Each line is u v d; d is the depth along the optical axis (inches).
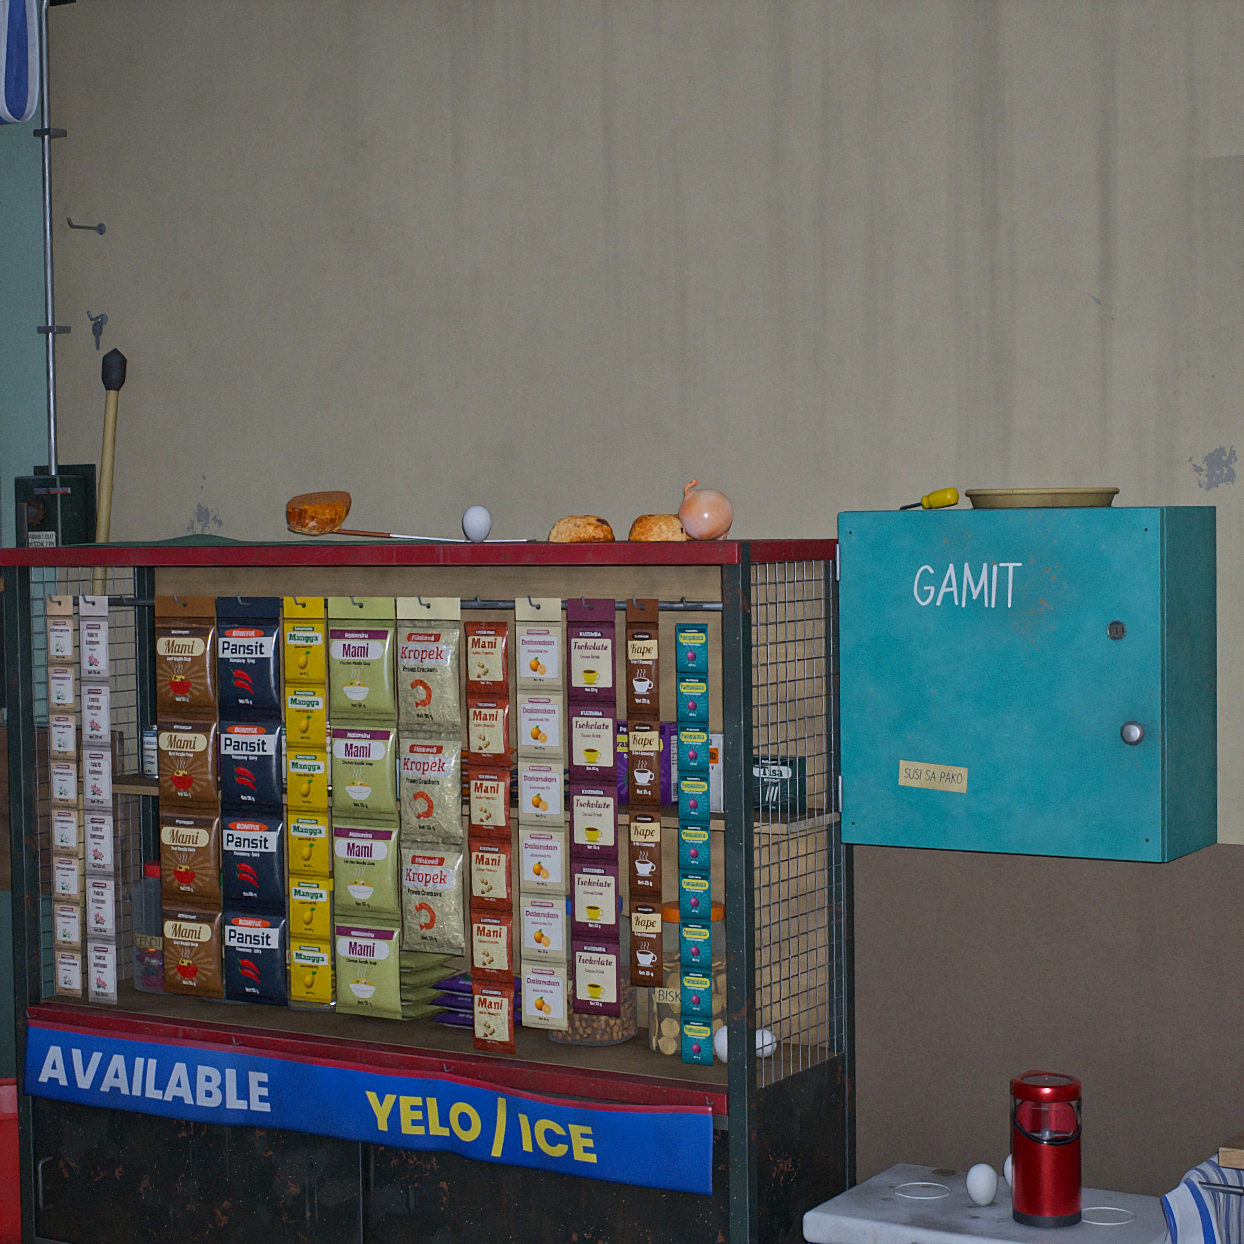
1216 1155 121.38
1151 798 125.44
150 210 170.29
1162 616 125.05
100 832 159.01
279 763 151.12
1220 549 132.18
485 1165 143.75
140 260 170.96
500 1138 141.34
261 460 166.12
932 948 142.00
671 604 137.67
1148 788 125.50
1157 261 133.29
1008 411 138.15
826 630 143.29
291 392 164.54
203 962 154.39
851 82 142.27
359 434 161.75
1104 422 135.25
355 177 161.02
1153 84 132.97
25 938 160.95
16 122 172.81
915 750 132.17
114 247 172.15
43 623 177.22
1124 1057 136.23
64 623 159.96
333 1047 147.82
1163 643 125.22
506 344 155.45
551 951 141.36
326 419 163.11
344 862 148.18
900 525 132.05
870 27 141.49
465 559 140.98
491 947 143.09
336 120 161.63
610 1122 136.53
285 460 165.06
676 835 150.14
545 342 153.93
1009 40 137.14
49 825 174.81
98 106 172.37
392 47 159.04
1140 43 133.24
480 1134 142.03
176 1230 155.55
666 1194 137.41
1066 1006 137.88
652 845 137.43
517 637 141.71
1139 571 125.25
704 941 136.06
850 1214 127.84
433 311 158.25
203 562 151.14
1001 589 129.20
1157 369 133.56
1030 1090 124.53
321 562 146.39
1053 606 127.74
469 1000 151.25
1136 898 135.48
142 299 171.01
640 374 150.46
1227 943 132.92
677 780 147.68
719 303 147.40
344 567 162.42
